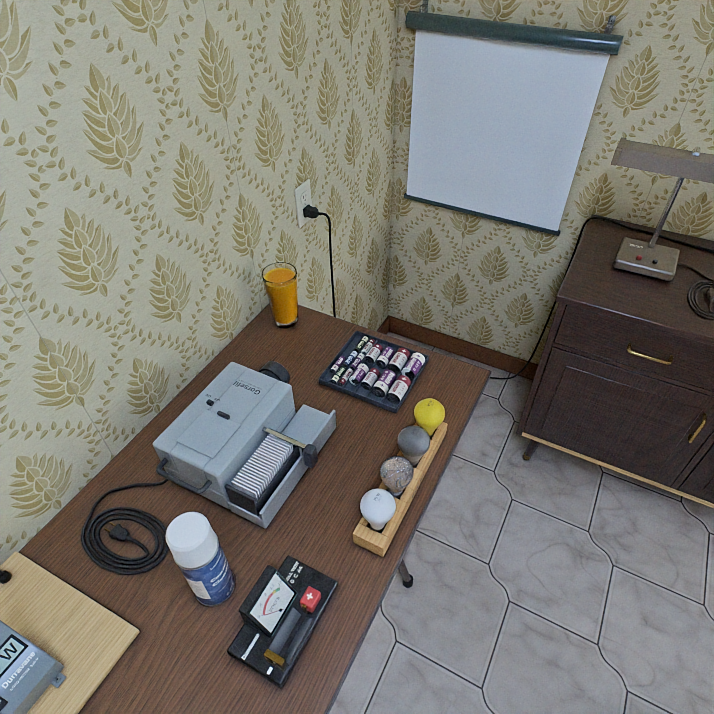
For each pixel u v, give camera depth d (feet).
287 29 3.819
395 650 5.037
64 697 2.591
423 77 5.401
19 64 2.343
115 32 2.682
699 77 4.445
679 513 5.986
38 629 2.803
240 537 3.176
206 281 3.923
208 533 2.515
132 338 3.453
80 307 3.021
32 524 3.238
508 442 6.660
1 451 2.884
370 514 2.884
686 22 4.267
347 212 5.604
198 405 3.349
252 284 4.467
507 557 5.645
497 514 5.985
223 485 3.090
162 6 2.870
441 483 6.263
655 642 5.079
